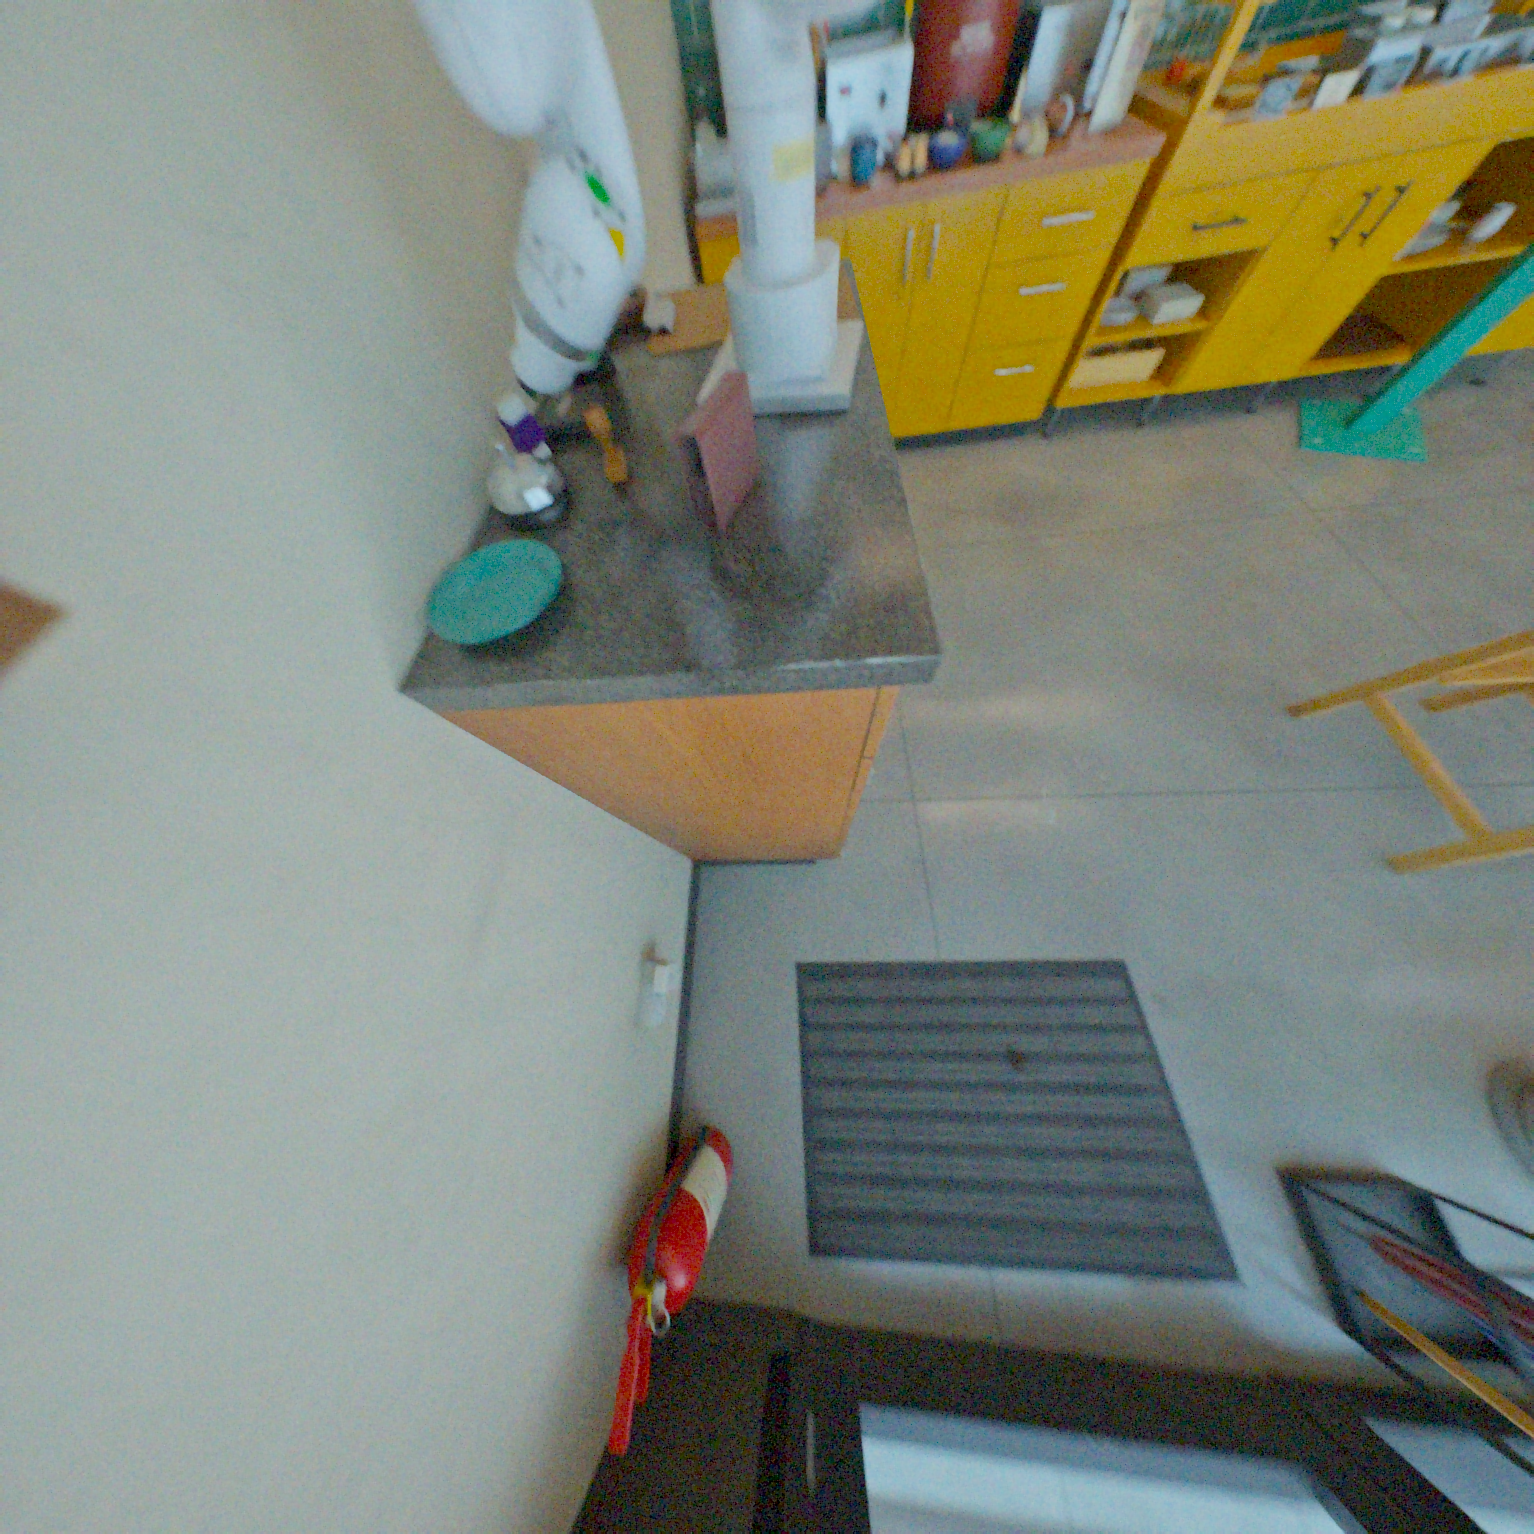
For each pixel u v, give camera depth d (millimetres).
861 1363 760
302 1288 278
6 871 182
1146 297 1690
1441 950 987
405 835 361
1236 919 1065
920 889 1190
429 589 394
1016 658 1493
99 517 210
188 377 242
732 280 436
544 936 542
